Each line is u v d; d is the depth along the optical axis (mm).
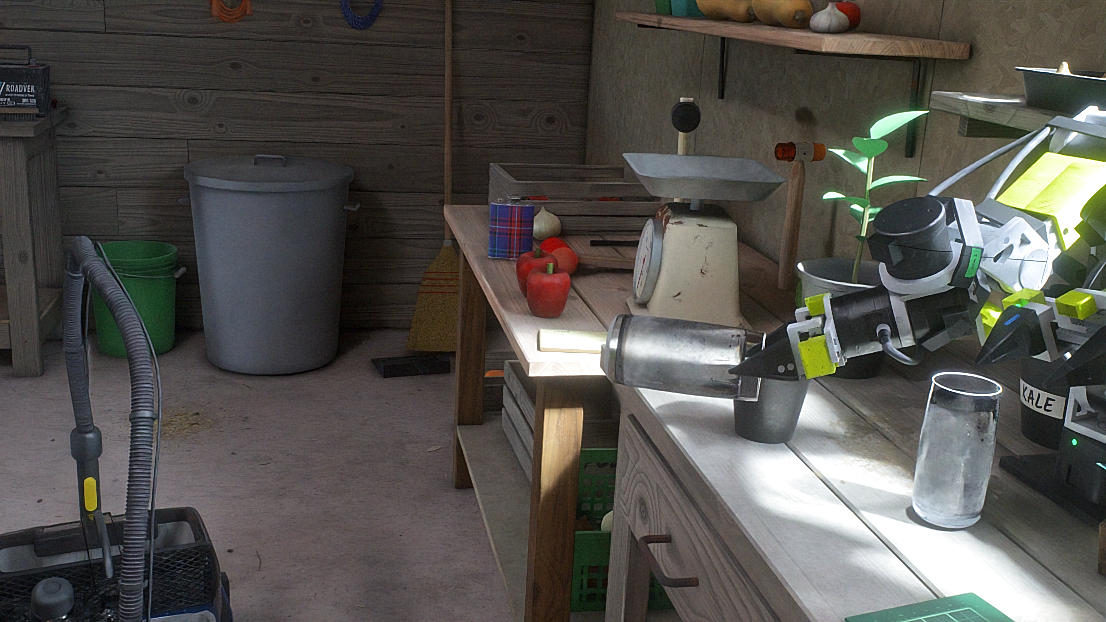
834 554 1014
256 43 4115
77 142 4090
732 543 1081
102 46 4016
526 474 2769
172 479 3101
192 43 4072
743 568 1110
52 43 3982
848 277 1567
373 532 2869
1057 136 1030
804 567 988
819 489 1147
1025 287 946
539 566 1976
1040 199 980
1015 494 1162
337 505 3004
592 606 2201
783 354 945
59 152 4088
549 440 1911
